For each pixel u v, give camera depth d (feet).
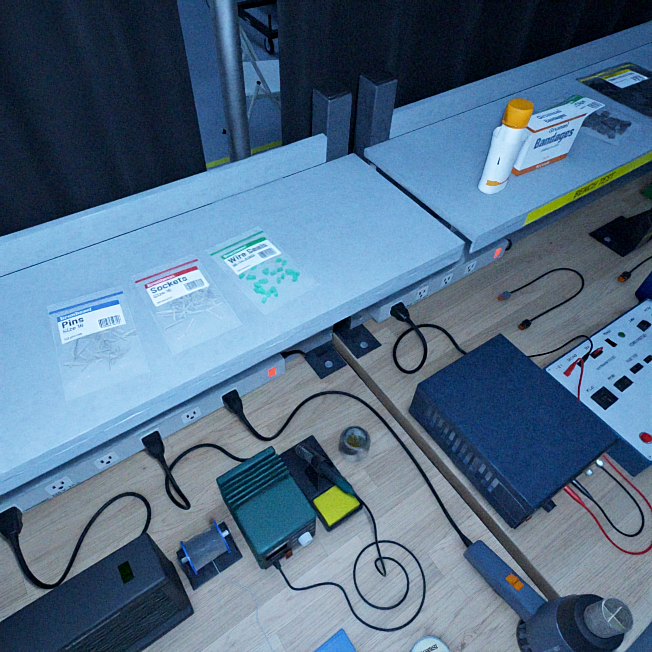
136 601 2.064
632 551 2.866
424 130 2.577
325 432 3.256
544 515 2.972
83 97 2.044
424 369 3.605
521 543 2.865
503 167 2.134
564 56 2.911
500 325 3.901
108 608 2.016
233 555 2.738
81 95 2.035
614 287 4.216
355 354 3.652
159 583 2.085
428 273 2.026
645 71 3.057
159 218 2.030
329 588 2.677
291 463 3.067
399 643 2.535
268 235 2.013
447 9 2.925
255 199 2.159
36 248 1.815
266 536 2.535
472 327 3.877
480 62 3.491
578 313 4.013
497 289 4.151
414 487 3.045
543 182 2.319
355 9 2.633
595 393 3.242
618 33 3.120
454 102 2.614
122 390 1.529
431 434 3.210
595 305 4.076
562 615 2.165
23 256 1.807
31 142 2.219
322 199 2.178
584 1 3.480
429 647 2.471
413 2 2.907
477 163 2.401
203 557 2.549
